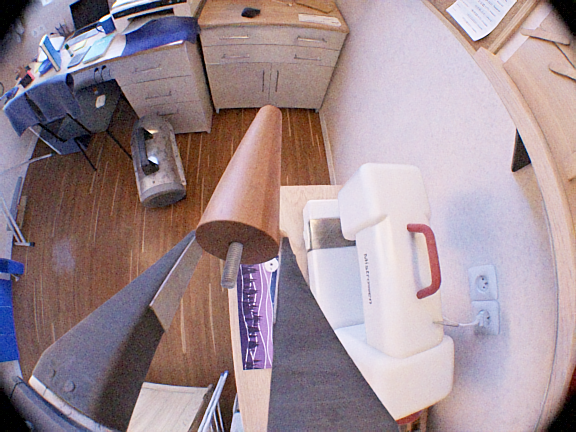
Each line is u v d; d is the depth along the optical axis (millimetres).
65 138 842
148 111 1095
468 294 420
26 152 1118
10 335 689
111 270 1095
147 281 88
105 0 660
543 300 220
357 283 457
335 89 1231
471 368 361
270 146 162
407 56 563
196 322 1093
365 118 914
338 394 52
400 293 246
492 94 314
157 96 969
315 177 1426
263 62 1093
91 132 854
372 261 281
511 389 226
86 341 54
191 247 120
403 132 663
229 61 1055
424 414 431
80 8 610
